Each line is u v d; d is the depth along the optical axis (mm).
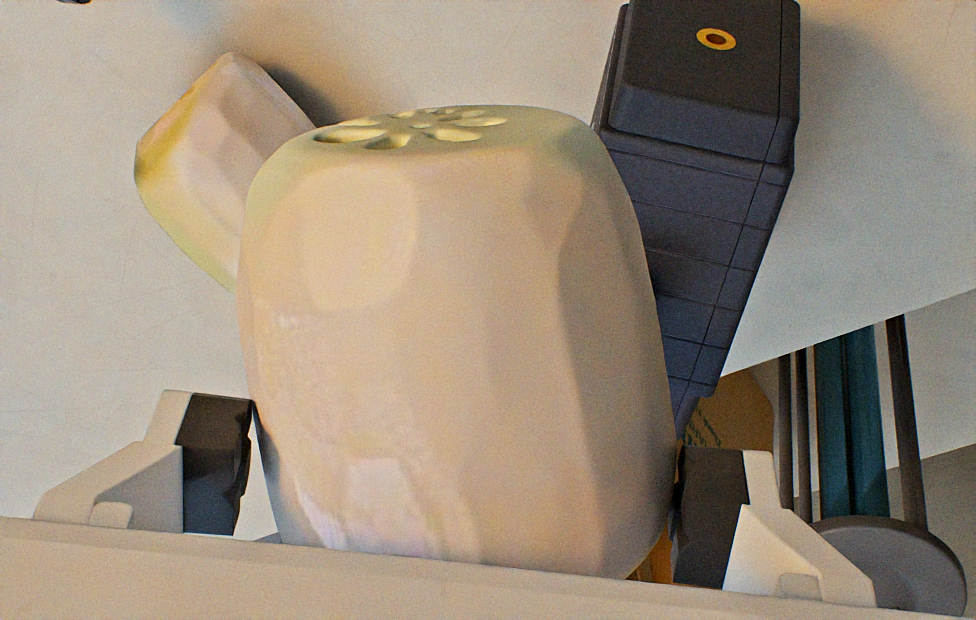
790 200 606
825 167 595
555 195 249
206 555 222
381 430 248
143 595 215
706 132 473
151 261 671
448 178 244
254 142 560
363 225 246
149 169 561
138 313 691
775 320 644
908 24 555
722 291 505
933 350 1143
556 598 221
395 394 246
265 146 562
